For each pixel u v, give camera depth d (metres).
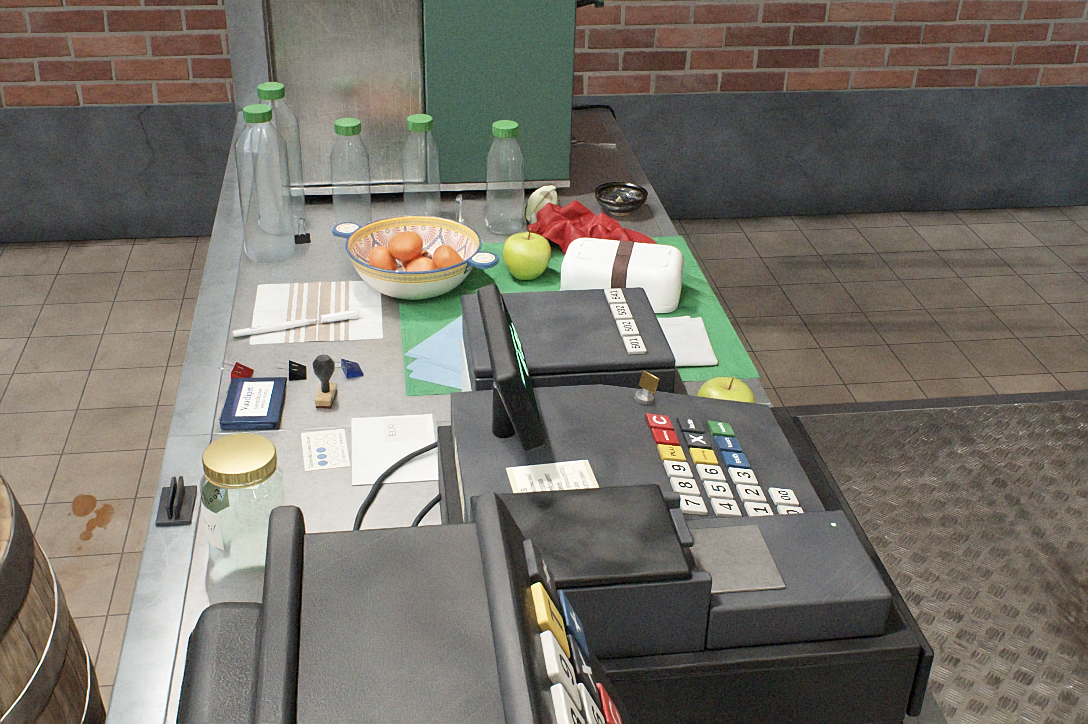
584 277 1.889
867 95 4.182
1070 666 2.472
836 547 1.171
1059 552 2.783
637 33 3.964
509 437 1.308
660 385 1.476
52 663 1.334
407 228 2.016
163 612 1.302
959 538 2.817
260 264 2.018
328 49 2.093
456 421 1.331
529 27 2.122
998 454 3.114
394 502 1.477
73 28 3.715
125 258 3.946
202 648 0.455
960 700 2.384
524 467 1.261
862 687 1.147
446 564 0.511
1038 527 2.860
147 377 3.328
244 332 1.803
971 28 4.117
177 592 1.330
